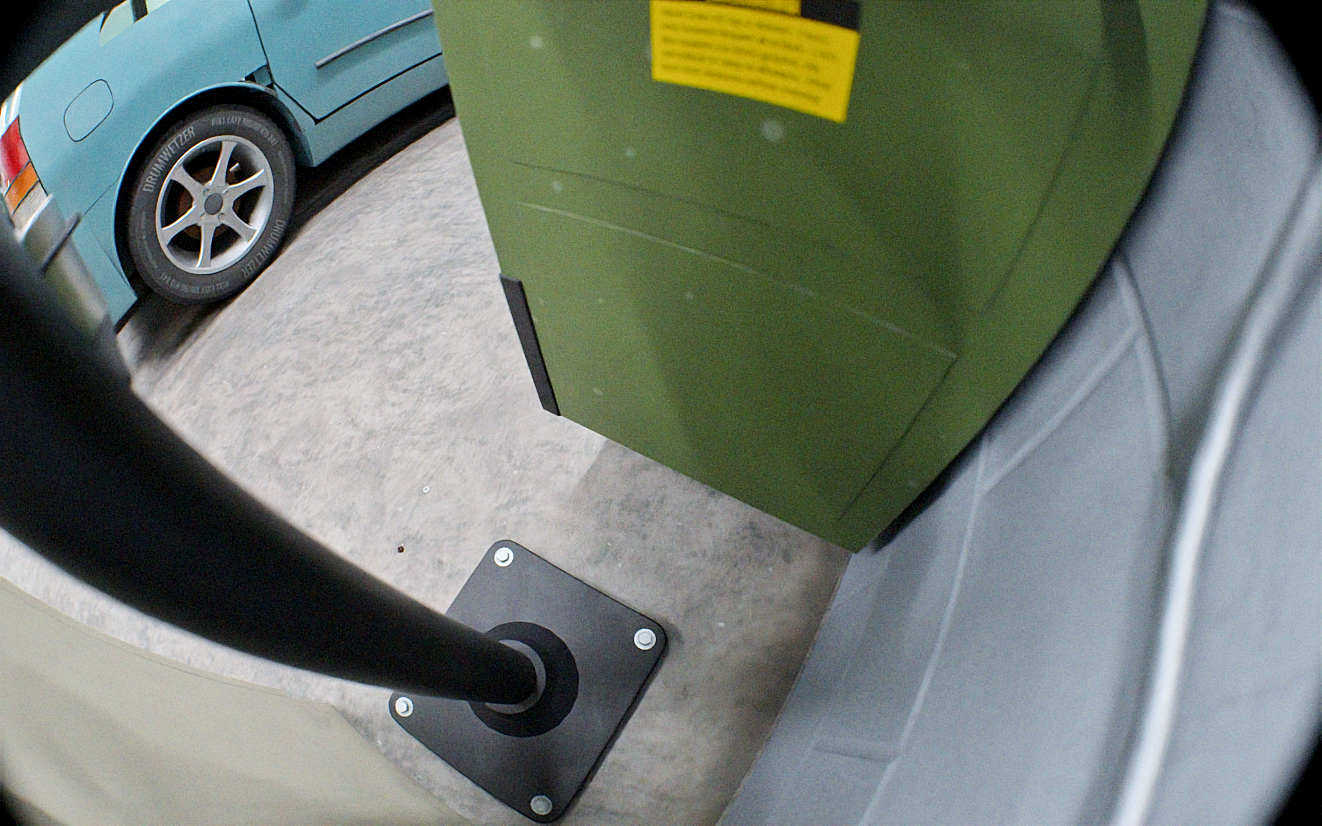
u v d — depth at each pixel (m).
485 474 0.814
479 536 0.756
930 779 0.190
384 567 0.726
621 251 0.377
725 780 0.555
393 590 0.281
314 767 0.385
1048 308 0.220
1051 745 0.118
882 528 0.494
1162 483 0.120
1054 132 0.146
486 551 0.743
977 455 0.368
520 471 0.816
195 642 0.622
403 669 0.270
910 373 0.320
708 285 0.361
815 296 0.317
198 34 0.551
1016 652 0.184
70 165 0.404
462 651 0.355
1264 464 0.057
